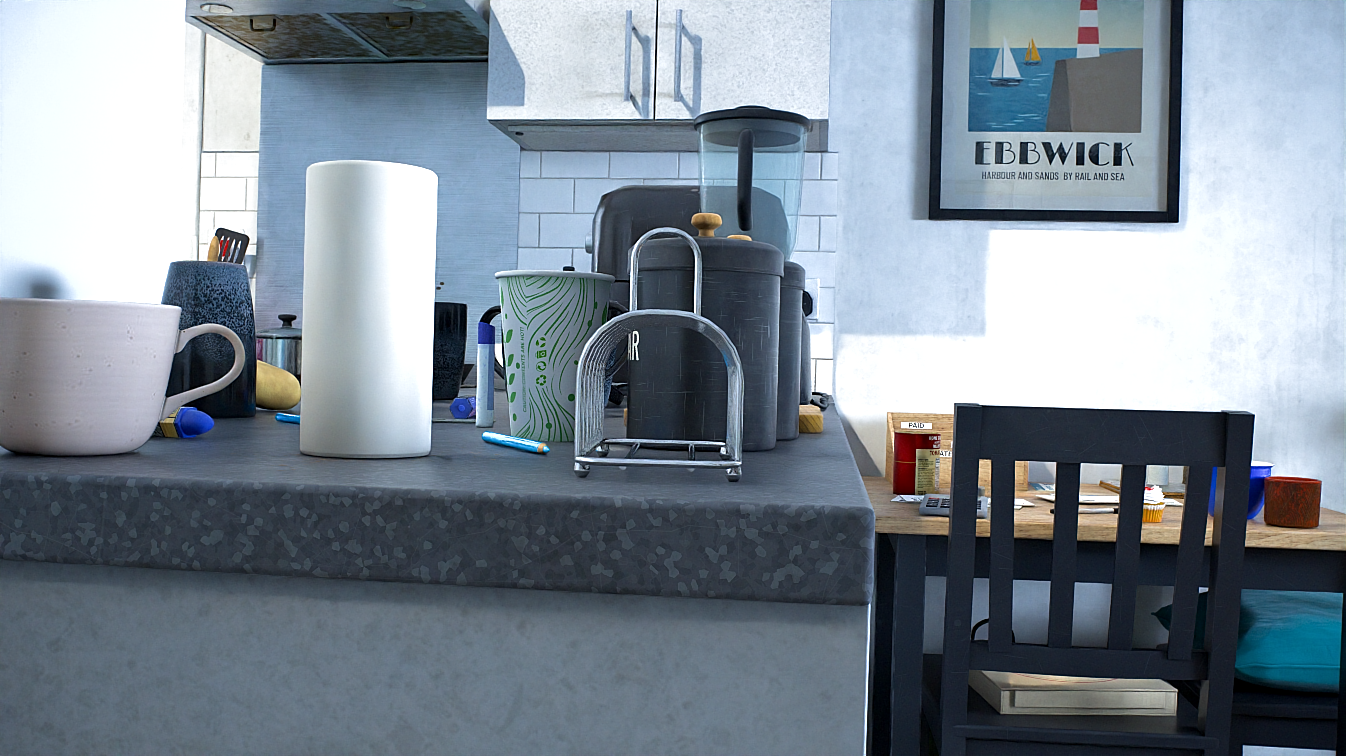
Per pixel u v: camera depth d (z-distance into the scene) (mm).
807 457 707
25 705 523
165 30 1196
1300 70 2428
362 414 611
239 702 509
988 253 2512
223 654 510
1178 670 1710
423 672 499
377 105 2665
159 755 514
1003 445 1698
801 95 2230
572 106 2285
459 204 2642
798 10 2229
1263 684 1928
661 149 2575
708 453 719
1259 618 1978
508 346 797
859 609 476
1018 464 2273
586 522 468
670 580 464
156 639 514
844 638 476
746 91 2243
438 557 476
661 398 736
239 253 2668
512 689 494
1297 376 2433
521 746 494
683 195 1707
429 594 498
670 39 2260
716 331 542
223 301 967
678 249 729
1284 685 1915
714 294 728
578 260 2614
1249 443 1657
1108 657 1711
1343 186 2419
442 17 2324
